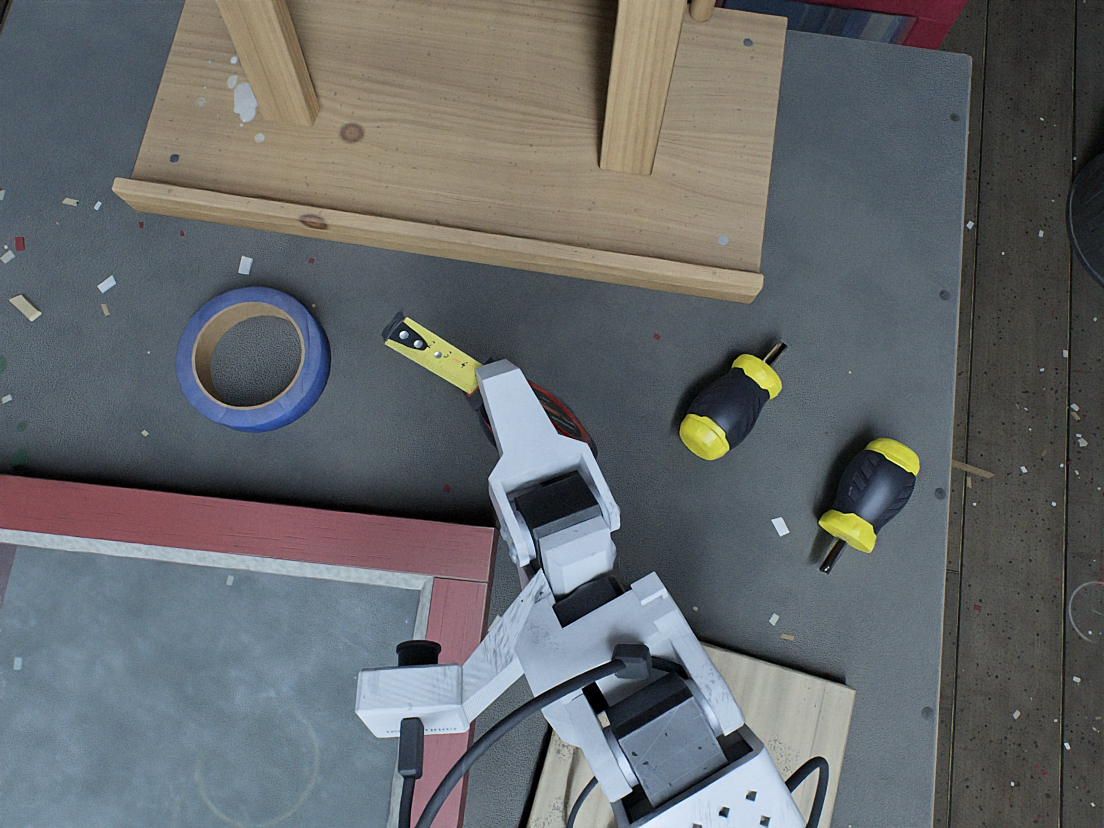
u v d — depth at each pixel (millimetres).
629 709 250
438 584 488
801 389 551
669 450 542
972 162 1549
